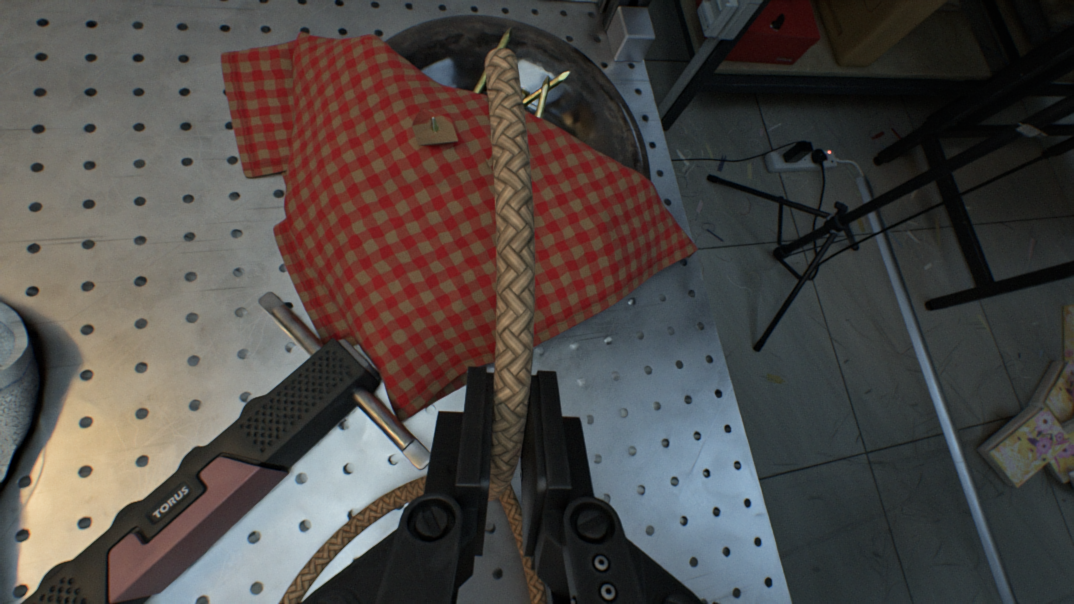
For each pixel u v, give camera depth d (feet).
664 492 1.018
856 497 3.912
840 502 3.866
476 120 0.832
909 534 3.942
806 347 4.168
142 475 0.811
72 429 0.805
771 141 4.684
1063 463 4.338
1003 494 4.270
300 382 0.811
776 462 3.821
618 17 1.226
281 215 0.975
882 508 3.941
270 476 0.788
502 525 0.926
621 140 1.046
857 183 4.809
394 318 0.846
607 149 1.051
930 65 4.414
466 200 0.852
